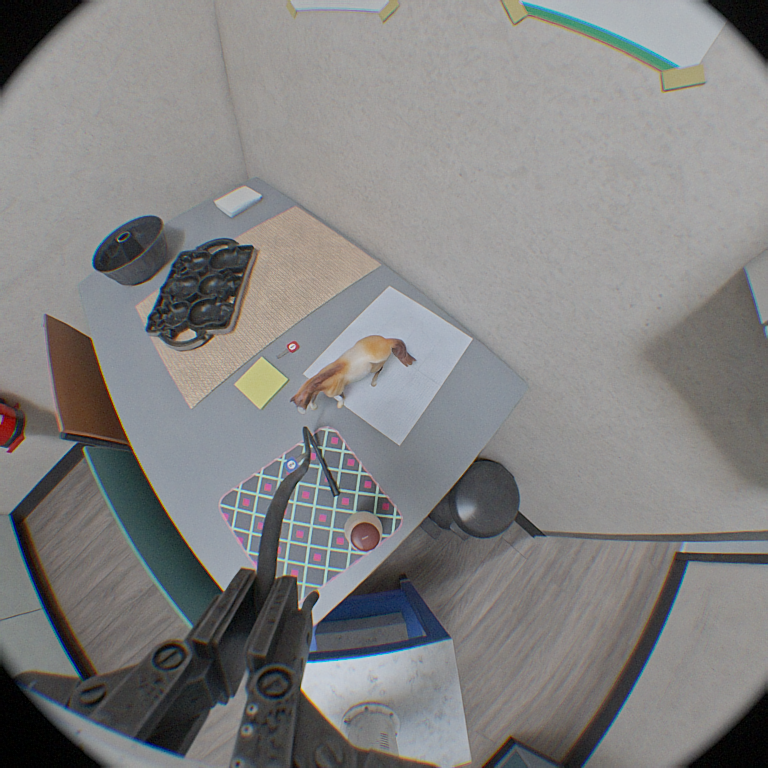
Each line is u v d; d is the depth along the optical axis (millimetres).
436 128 348
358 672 406
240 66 468
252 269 623
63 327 497
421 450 501
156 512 415
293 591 84
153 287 575
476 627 930
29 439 665
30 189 338
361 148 469
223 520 402
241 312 569
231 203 712
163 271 599
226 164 760
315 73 384
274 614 67
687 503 401
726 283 202
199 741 538
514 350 562
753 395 226
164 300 559
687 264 230
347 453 479
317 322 584
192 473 425
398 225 560
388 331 595
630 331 344
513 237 400
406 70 297
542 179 304
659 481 439
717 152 140
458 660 859
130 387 466
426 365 573
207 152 675
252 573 86
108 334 505
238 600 70
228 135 682
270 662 53
